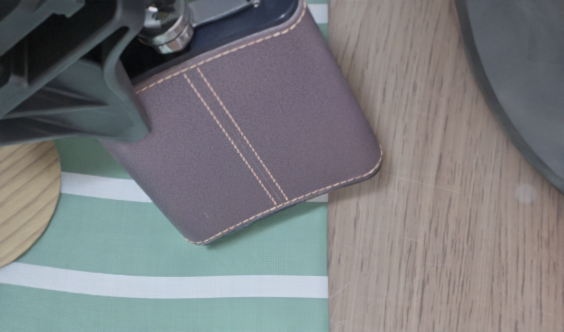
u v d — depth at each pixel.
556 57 0.708
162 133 0.544
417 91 0.706
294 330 0.664
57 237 0.677
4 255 0.665
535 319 0.670
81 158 0.690
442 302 0.672
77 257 0.674
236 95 0.537
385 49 0.713
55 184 0.677
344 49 0.712
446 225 0.684
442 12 0.720
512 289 0.675
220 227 0.615
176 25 0.496
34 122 0.502
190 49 0.509
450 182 0.691
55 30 0.438
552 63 0.707
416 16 0.719
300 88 0.541
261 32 0.507
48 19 0.443
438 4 0.721
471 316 0.670
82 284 0.670
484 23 0.714
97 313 0.666
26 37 0.451
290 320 0.665
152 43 0.501
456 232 0.683
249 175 0.588
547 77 0.705
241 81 0.530
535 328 0.669
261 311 0.666
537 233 0.684
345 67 0.709
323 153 0.585
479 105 0.704
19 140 0.496
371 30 0.716
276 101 0.546
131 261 0.674
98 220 0.680
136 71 0.514
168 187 0.576
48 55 0.439
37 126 0.503
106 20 0.416
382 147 0.696
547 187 0.691
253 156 0.576
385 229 0.683
